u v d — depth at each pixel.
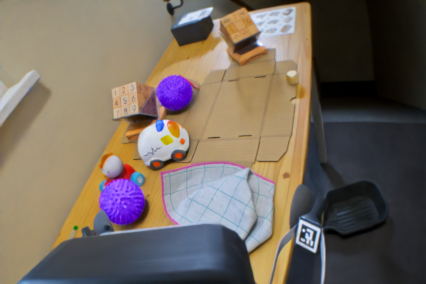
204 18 0.891
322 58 5.145
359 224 1.051
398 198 1.004
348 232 0.997
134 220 0.606
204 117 0.673
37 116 0.660
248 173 0.504
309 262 1.096
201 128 0.656
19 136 0.628
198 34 0.898
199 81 0.777
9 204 0.622
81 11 0.721
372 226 1.006
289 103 0.563
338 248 1.057
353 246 1.026
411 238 0.898
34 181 0.670
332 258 1.051
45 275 0.058
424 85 1.462
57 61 0.685
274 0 2.503
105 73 0.819
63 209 0.742
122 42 0.862
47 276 0.057
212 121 0.651
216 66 0.781
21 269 0.653
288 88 0.589
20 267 0.651
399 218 0.964
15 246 0.639
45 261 0.065
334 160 1.268
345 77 5.233
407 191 0.992
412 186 0.987
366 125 1.260
